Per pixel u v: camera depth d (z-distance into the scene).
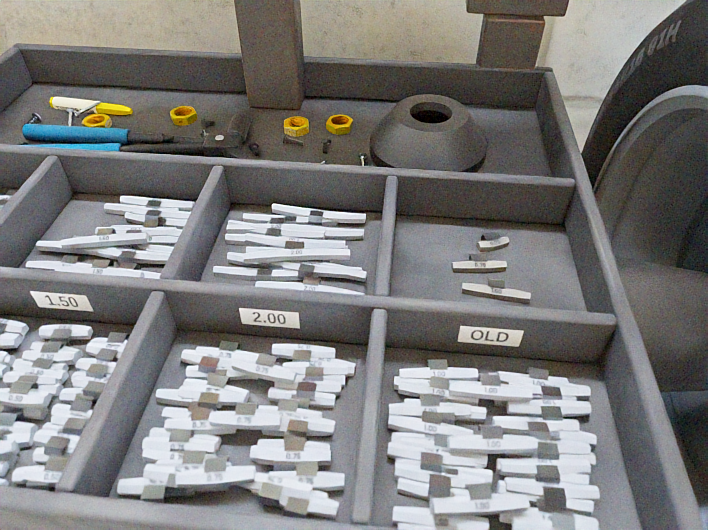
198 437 0.337
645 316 0.480
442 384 0.358
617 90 0.614
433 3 0.768
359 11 0.786
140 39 0.848
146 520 0.265
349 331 0.383
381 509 0.313
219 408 0.358
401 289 0.432
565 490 0.311
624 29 0.765
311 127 0.603
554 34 0.779
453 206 0.483
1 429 0.338
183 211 0.487
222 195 0.478
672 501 0.273
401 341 0.385
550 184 0.458
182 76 0.649
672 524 0.271
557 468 0.318
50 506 0.270
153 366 0.363
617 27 0.764
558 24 0.769
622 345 0.344
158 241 0.466
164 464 0.321
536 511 0.305
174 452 0.329
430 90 0.629
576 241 0.447
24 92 0.660
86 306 0.394
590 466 0.329
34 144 0.580
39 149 0.492
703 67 0.450
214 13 0.809
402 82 0.626
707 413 0.645
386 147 0.535
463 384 0.349
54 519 0.271
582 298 0.425
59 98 0.626
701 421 0.647
